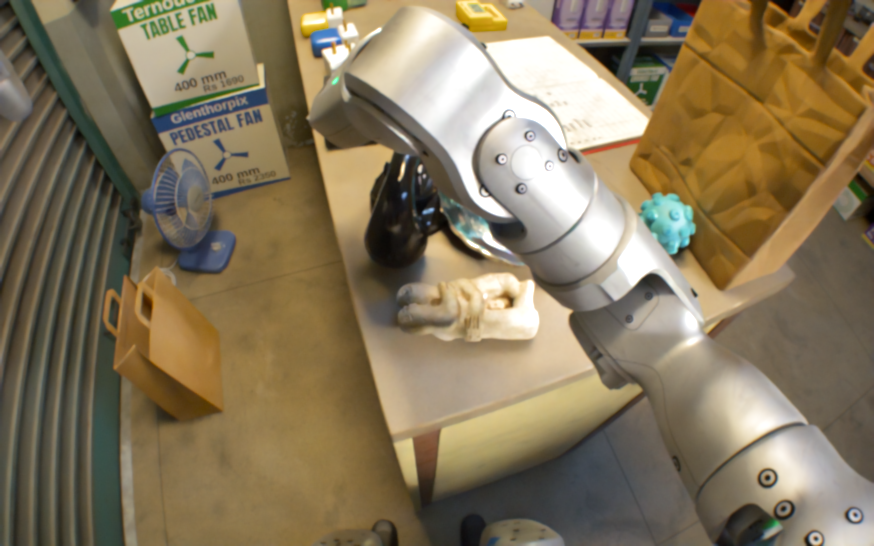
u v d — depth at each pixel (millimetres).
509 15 788
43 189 1024
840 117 241
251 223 1648
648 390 217
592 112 568
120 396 1206
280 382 1272
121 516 985
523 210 179
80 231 1210
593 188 186
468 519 1033
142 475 1071
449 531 1030
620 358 224
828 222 1713
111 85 1296
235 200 1725
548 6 1428
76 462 885
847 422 1132
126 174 1548
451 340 377
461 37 145
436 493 892
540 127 169
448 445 484
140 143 1519
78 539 773
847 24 1330
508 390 350
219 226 1641
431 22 145
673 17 1633
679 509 1034
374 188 464
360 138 233
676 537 988
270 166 1706
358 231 448
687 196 416
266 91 1459
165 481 1069
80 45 1088
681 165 423
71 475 852
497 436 535
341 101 197
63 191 1135
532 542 439
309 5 826
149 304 1139
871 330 1347
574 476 1111
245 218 1664
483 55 149
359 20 766
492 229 216
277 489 1083
